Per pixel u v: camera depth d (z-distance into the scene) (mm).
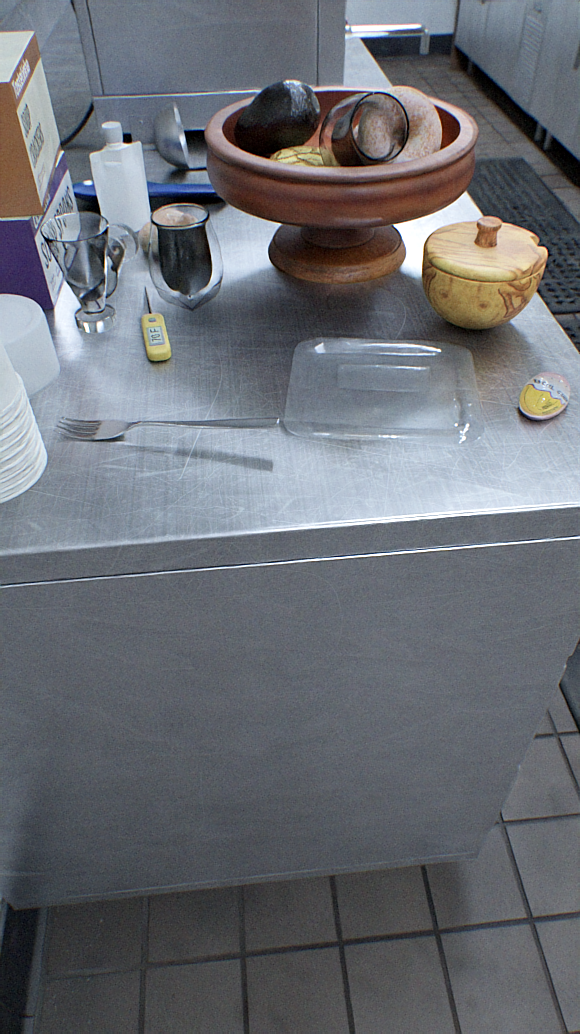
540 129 3746
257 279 836
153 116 1136
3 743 731
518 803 1307
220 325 765
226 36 1070
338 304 792
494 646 695
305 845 1006
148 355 712
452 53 4695
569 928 1162
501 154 3644
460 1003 1092
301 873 1083
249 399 670
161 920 1179
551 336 740
